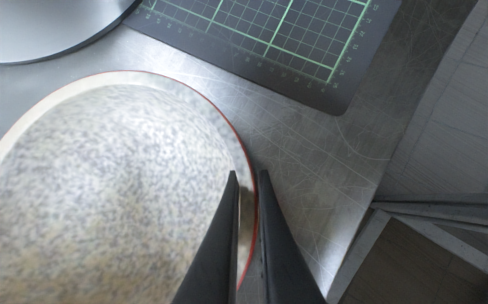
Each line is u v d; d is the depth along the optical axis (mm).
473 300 951
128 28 261
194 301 102
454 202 511
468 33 1067
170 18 252
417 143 1036
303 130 223
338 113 218
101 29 250
